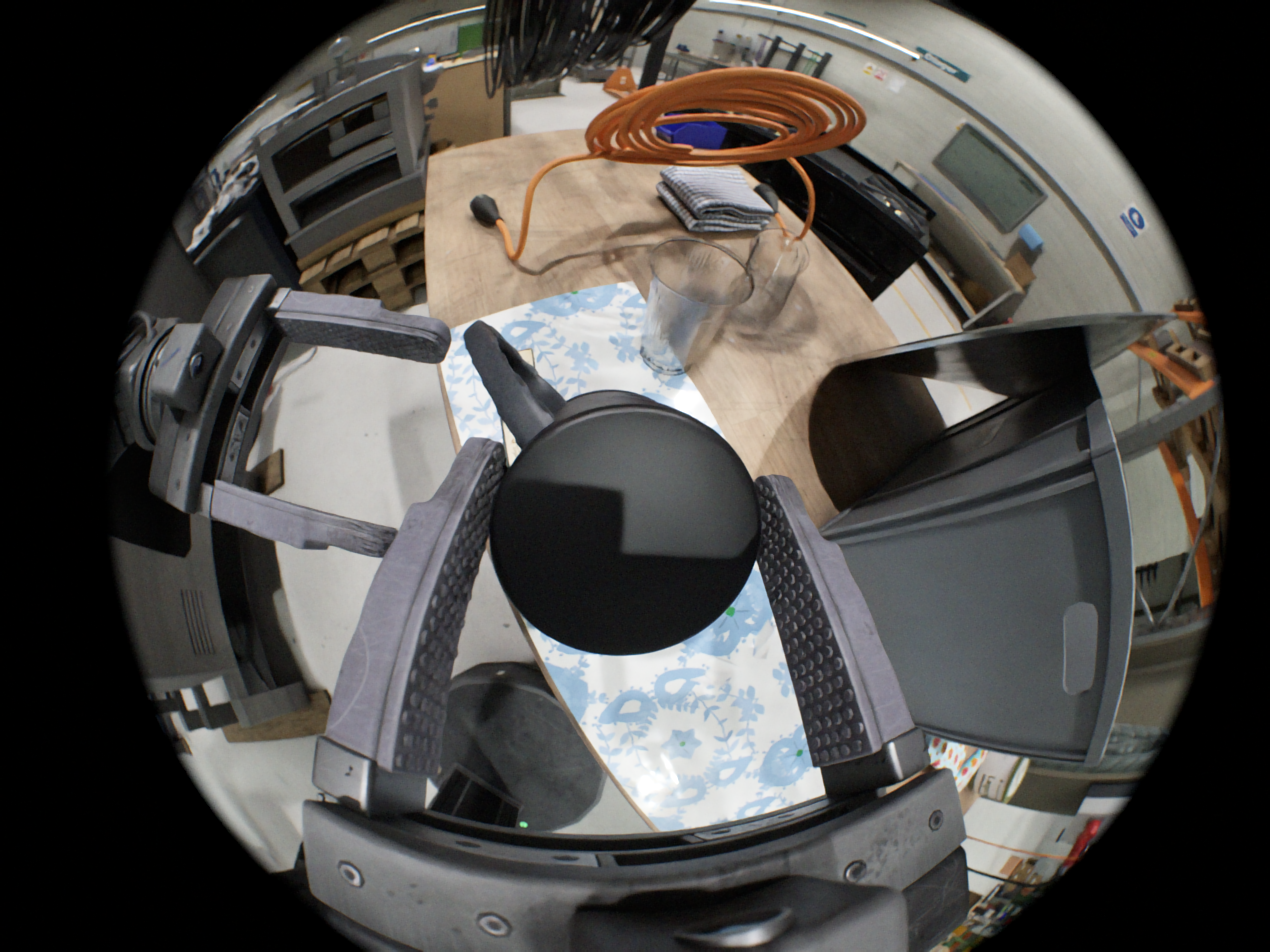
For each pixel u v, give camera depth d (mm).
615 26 489
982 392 2264
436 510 70
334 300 85
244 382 65
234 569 574
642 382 366
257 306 57
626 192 473
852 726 56
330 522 80
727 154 319
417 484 1049
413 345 111
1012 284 1757
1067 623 196
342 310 87
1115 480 67
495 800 590
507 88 836
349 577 883
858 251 967
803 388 422
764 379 409
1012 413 270
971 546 181
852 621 73
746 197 450
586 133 236
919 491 268
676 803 250
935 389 1965
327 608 817
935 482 259
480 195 354
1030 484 128
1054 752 84
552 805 660
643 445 92
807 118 196
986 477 182
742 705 296
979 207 1885
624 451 91
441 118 1103
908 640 263
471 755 655
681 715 281
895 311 2117
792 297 476
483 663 887
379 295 1037
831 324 482
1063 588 109
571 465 88
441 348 116
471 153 444
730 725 288
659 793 251
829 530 323
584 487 91
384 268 935
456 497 75
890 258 910
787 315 458
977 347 162
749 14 1577
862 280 1055
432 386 1153
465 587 75
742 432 379
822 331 469
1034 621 132
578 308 374
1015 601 149
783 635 90
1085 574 92
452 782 546
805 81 119
